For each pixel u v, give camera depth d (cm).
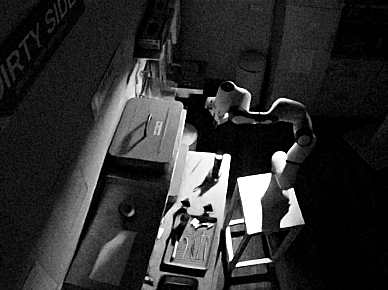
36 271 94.8
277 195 172.6
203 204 183.8
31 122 91.3
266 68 360.2
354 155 273.0
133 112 175.0
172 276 141.9
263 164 295.3
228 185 286.6
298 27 259.6
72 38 112.7
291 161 154.9
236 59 367.7
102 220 139.7
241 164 302.1
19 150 85.9
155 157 149.3
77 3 110.9
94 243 130.5
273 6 313.7
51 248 105.7
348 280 196.9
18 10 81.5
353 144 281.8
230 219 234.4
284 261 213.3
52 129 103.4
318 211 238.7
